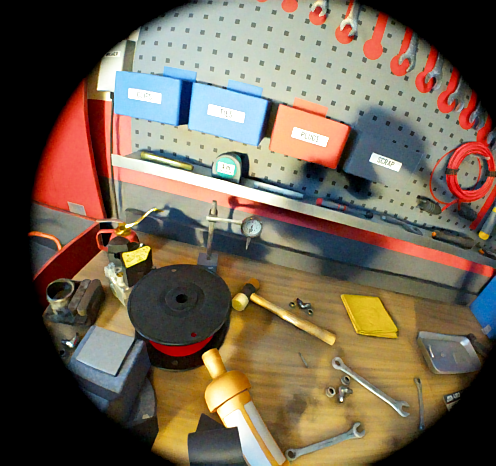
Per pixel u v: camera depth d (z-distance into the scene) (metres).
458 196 0.536
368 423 0.403
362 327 0.612
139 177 0.651
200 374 0.414
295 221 0.712
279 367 0.471
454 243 0.617
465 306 0.861
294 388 0.439
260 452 0.285
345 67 0.455
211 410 0.328
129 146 0.599
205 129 0.403
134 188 0.671
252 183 0.583
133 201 0.696
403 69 0.445
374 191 0.611
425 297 0.838
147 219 0.696
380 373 0.513
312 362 0.500
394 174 0.433
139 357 0.309
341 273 0.783
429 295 0.831
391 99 0.483
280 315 0.571
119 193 0.681
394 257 0.773
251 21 0.412
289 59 0.453
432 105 0.480
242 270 0.702
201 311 0.418
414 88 0.465
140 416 0.304
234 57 0.454
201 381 0.403
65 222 0.676
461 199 0.540
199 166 0.587
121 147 0.601
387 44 0.419
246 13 0.403
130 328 0.447
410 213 0.641
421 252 0.756
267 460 0.277
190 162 0.588
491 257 0.632
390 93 0.477
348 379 0.477
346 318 0.645
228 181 0.540
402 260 0.779
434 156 0.547
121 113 0.387
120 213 0.722
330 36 0.422
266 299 0.628
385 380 0.498
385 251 0.760
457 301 0.849
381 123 0.515
